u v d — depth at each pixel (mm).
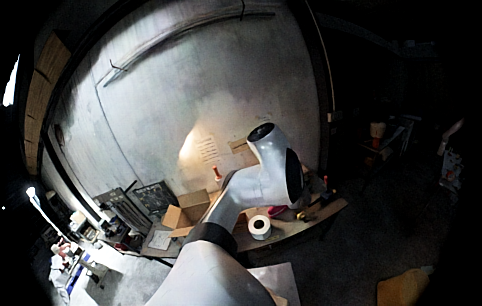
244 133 1061
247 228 730
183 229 672
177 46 663
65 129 659
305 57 771
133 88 750
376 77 789
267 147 202
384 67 677
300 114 1023
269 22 615
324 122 1001
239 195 219
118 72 607
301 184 183
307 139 1148
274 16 581
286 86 900
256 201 202
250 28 646
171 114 916
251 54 762
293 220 702
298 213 734
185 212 925
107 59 535
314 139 1157
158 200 965
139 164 1078
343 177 1466
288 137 1118
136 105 824
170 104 878
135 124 896
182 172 1170
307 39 650
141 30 506
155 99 836
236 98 922
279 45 725
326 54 618
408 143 822
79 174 1003
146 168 1107
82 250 576
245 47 730
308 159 1264
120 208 939
